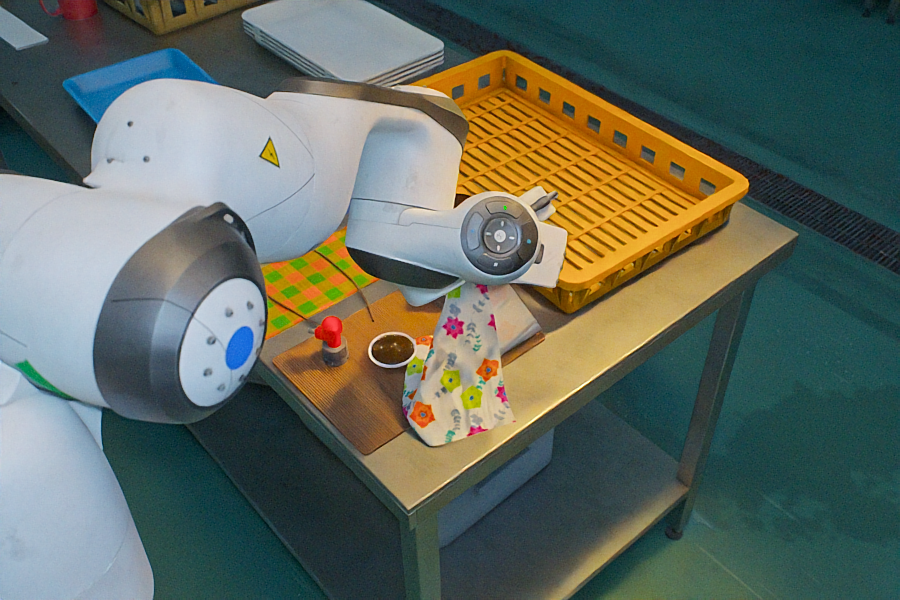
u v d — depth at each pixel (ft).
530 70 5.533
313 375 3.944
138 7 6.673
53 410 1.504
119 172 1.623
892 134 10.650
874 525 6.627
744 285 4.559
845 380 7.709
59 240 1.433
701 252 4.592
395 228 2.611
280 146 1.801
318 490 6.093
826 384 7.676
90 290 1.391
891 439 7.227
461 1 13.511
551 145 5.318
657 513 5.940
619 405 7.512
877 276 8.727
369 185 2.645
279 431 6.479
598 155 5.235
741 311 5.008
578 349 4.077
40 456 1.446
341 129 2.084
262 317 1.555
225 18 6.681
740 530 6.602
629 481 6.134
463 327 3.720
